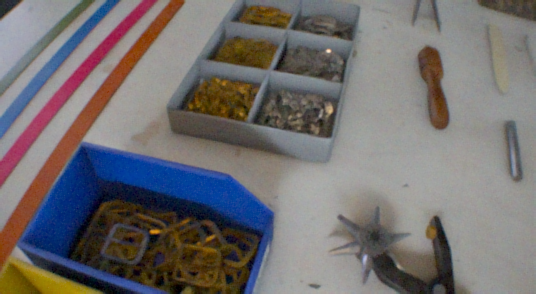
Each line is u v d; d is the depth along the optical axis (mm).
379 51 551
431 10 636
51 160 417
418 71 525
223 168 417
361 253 344
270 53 519
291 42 534
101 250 331
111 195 386
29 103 482
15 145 431
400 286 319
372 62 534
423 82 510
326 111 463
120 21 601
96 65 526
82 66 523
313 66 509
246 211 343
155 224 369
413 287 318
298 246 361
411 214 383
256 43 535
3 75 523
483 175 413
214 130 426
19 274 274
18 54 555
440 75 487
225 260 333
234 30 542
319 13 588
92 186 361
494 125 463
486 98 495
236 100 458
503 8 645
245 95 473
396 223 376
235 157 426
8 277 262
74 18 609
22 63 534
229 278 337
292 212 384
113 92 488
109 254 333
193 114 417
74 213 339
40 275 257
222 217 360
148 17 606
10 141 439
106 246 335
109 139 441
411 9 634
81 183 343
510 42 589
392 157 428
